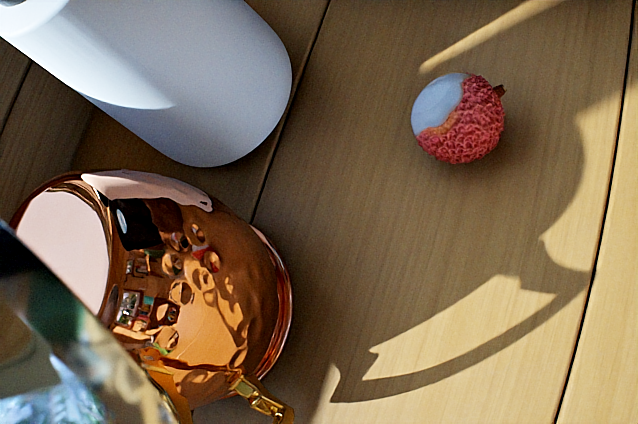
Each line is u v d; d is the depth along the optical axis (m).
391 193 0.201
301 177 0.219
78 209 0.134
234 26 0.179
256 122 0.208
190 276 0.140
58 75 0.157
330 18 0.237
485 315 0.175
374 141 0.210
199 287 0.143
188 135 0.195
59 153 0.279
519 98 0.190
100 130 0.283
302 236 0.212
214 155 0.213
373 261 0.197
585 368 0.157
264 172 0.228
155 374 0.133
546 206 0.176
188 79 0.171
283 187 0.222
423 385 0.177
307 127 0.225
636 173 0.166
